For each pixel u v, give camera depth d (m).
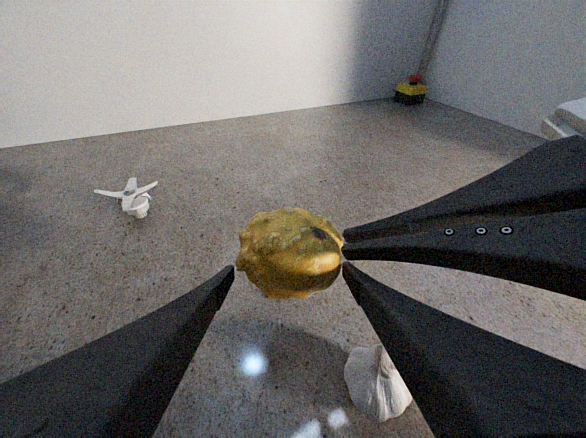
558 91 0.569
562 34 0.541
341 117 0.708
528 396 0.051
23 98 0.497
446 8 0.740
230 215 0.371
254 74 0.648
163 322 0.086
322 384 0.206
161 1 0.496
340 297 0.269
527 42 0.596
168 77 0.575
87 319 0.246
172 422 0.186
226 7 0.544
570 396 0.052
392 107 0.786
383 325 0.096
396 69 0.819
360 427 0.186
